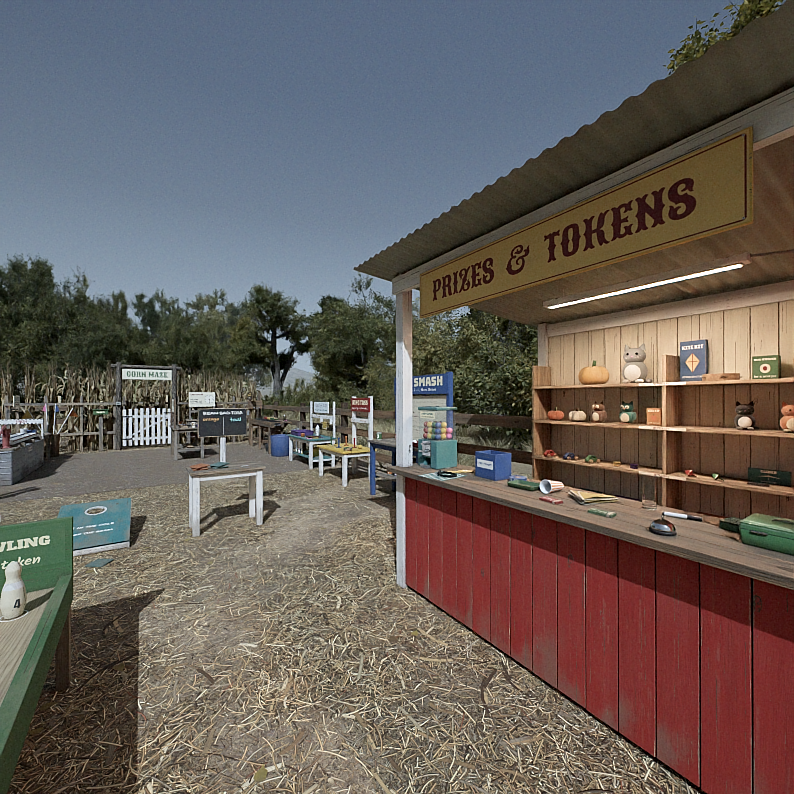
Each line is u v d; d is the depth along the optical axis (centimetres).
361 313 2326.8
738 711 125.4
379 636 225.6
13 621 162.5
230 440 1297.9
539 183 169.4
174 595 273.2
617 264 242.3
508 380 862.4
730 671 127.1
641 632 149.7
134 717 168.5
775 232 193.2
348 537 386.9
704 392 275.8
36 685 128.3
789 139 133.2
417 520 271.0
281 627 234.7
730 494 263.7
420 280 257.8
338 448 651.2
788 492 220.4
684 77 114.7
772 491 225.8
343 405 795.8
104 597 270.7
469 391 843.9
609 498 185.7
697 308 277.6
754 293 251.8
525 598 194.9
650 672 147.1
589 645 167.1
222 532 402.2
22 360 1725.1
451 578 241.4
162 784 139.2
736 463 261.0
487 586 216.3
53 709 173.0
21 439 693.6
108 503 415.1
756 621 121.7
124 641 221.4
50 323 1738.4
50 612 160.4
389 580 295.2
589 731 161.0
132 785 138.8
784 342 241.5
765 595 120.0
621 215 150.0
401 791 136.5
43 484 629.4
